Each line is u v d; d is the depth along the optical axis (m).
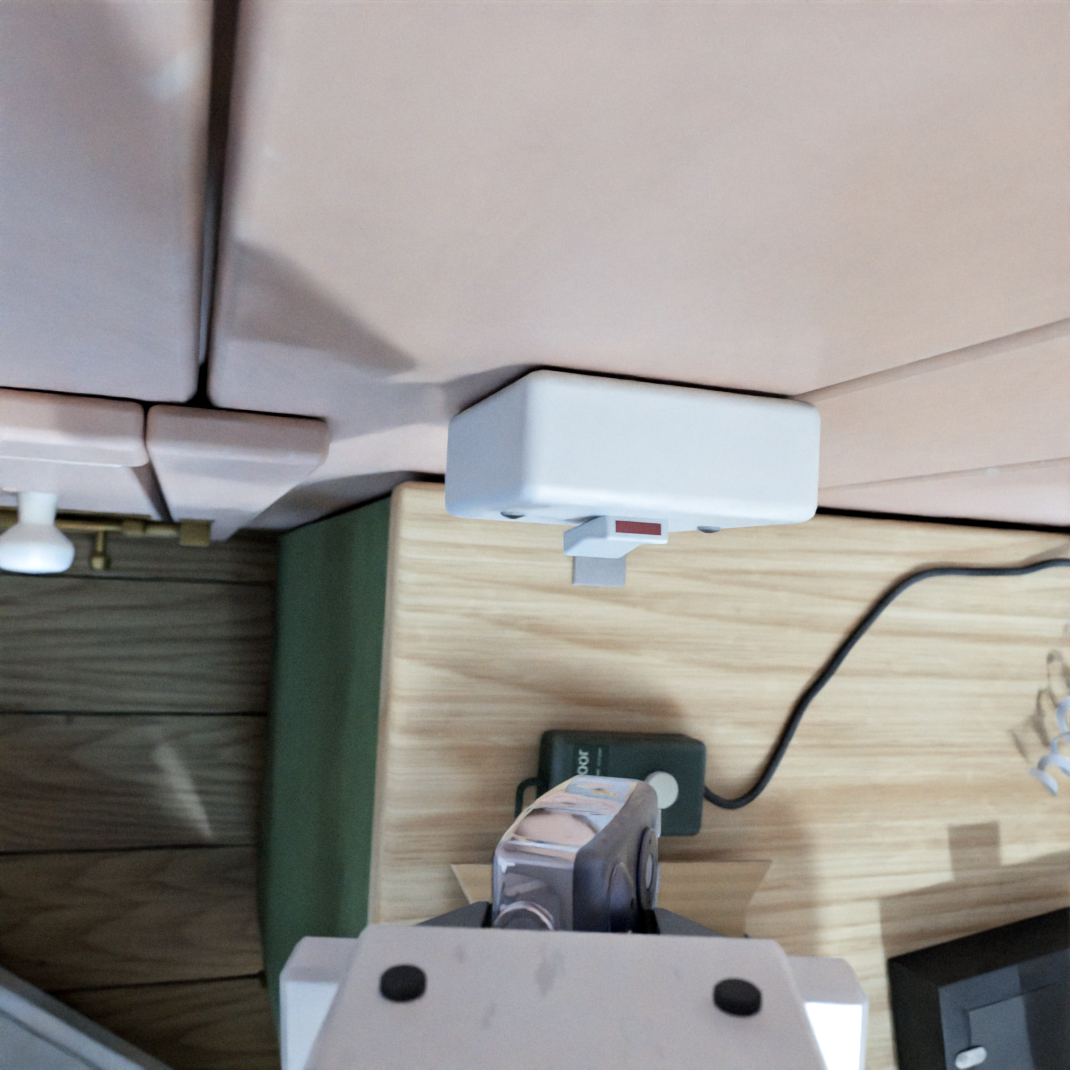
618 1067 0.112
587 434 0.208
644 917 0.194
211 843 1.121
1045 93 0.089
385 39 0.086
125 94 0.098
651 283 0.150
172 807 1.109
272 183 0.119
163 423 0.278
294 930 0.780
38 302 0.179
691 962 0.133
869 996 0.491
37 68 0.094
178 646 1.115
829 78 0.088
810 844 0.482
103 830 1.086
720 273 0.144
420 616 0.423
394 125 0.102
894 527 0.502
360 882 0.522
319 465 0.295
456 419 0.262
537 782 0.424
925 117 0.095
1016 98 0.090
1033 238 0.124
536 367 0.212
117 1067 0.958
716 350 0.189
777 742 0.477
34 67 0.093
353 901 0.539
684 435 0.215
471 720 0.429
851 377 0.207
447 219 0.128
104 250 0.147
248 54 0.094
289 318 0.181
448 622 0.427
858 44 0.083
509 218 0.126
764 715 0.475
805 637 0.484
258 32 0.089
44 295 0.174
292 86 0.095
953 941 0.505
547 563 0.442
